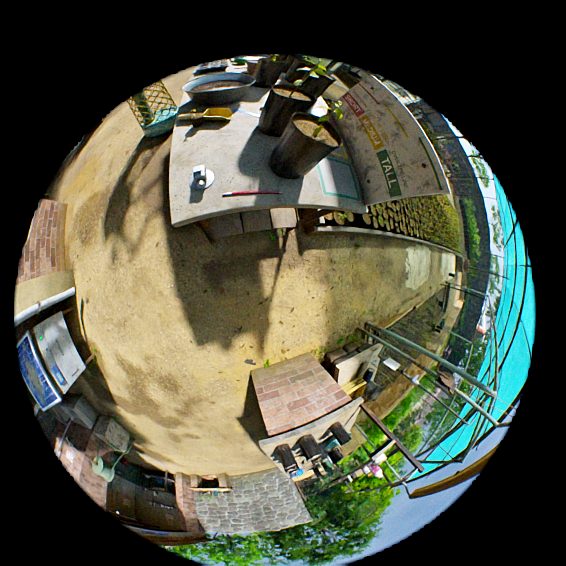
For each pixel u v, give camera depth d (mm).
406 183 217
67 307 527
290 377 1261
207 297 1102
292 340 1450
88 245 531
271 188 336
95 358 832
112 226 613
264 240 1083
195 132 182
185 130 163
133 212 663
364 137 215
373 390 1380
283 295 1276
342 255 1314
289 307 1328
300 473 1118
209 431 1607
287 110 132
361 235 1280
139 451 1438
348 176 369
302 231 1137
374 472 456
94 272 652
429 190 159
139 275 863
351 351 1600
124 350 969
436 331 3220
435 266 2124
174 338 1113
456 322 5425
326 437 898
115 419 1089
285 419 875
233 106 149
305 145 173
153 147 432
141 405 1183
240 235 1020
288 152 211
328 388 1060
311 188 362
